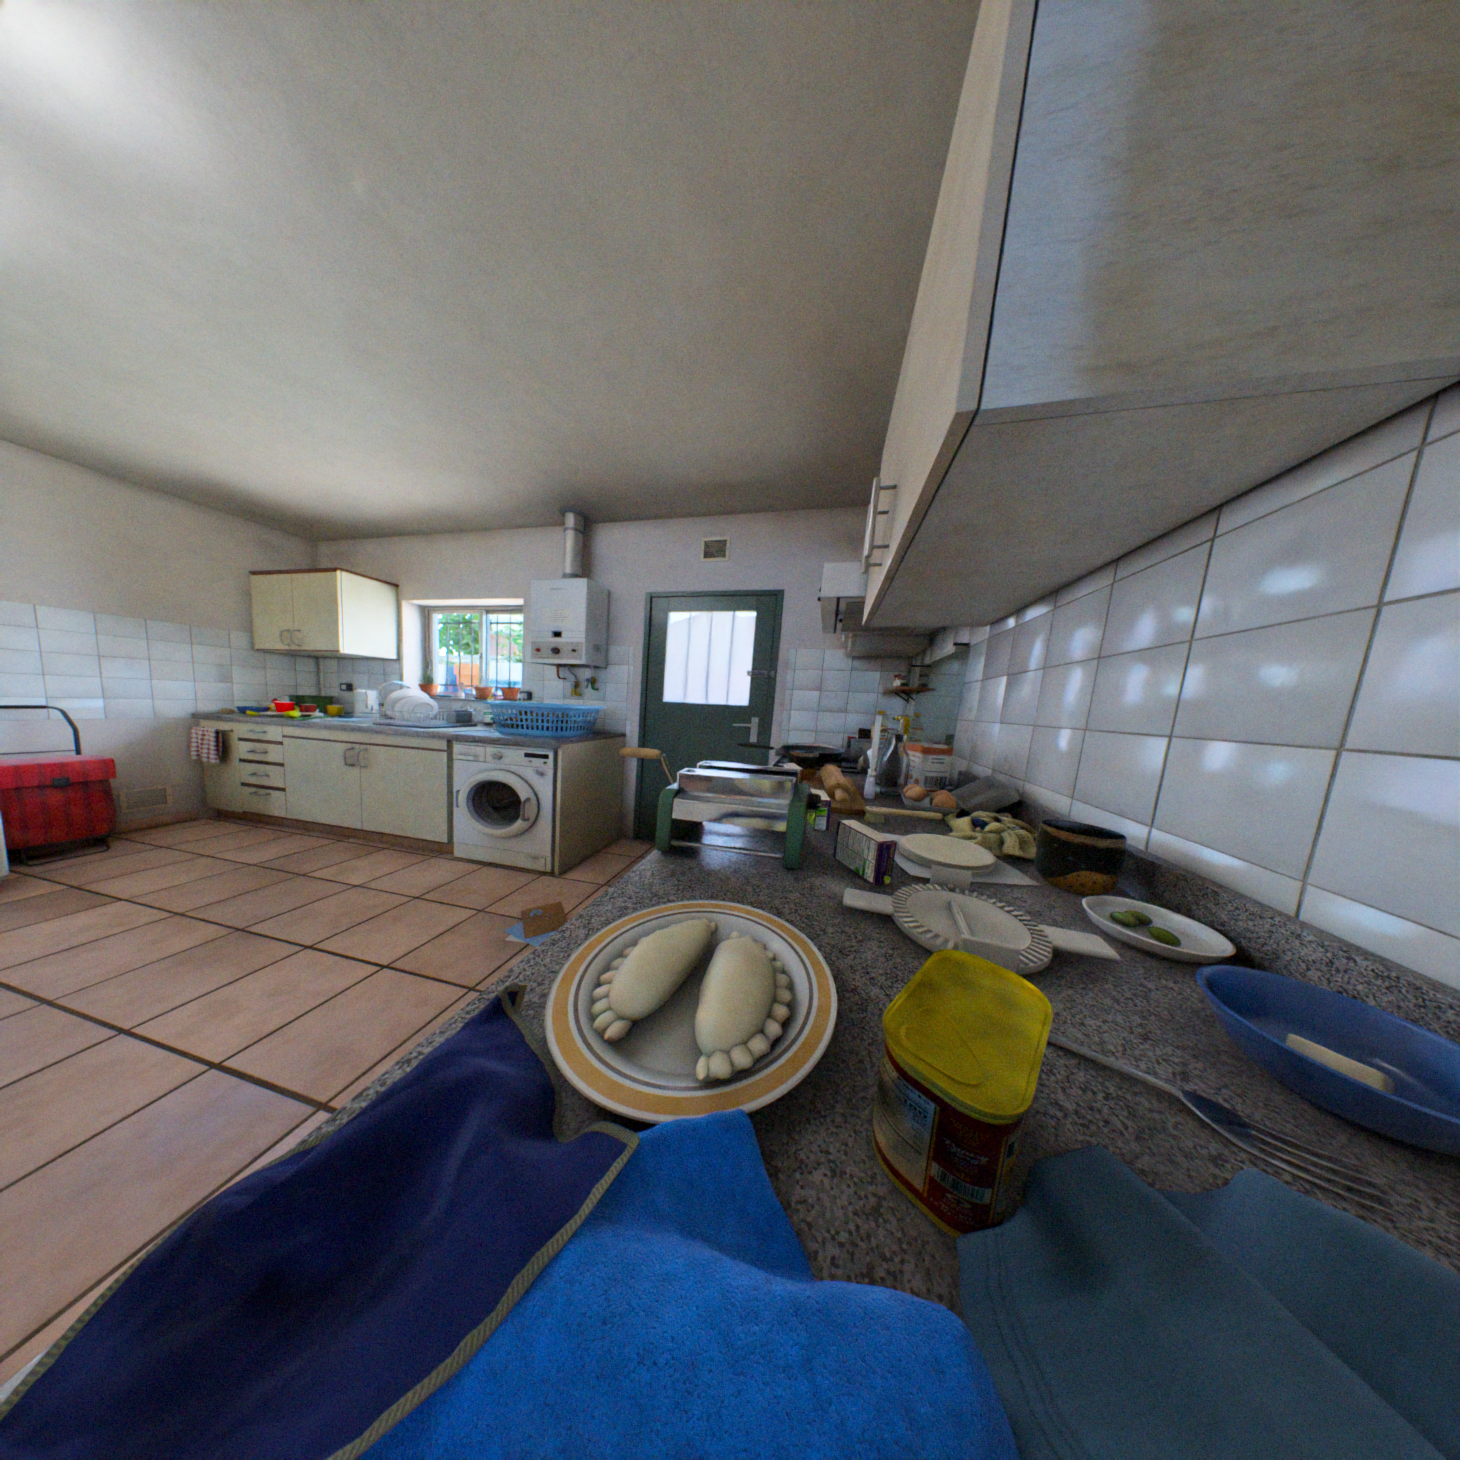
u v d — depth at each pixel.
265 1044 0.907
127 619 2.035
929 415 0.400
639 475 1.726
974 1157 0.142
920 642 1.577
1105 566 0.583
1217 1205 0.153
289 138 0.712
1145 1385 0.114
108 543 1.960
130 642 2.051
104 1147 0.694
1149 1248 0.135
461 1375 0.104
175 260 0.929
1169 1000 0.281
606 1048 0.209
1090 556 0.544
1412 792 0.258
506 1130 0.161
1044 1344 0.122
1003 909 0.373
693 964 0.270
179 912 1.403
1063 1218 0.147
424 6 0.568
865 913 0.382
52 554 1.824
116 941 1.234
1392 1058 0.219
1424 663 0.259
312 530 2.516
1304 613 0.328
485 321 1.045
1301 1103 0.208
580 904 1.586
